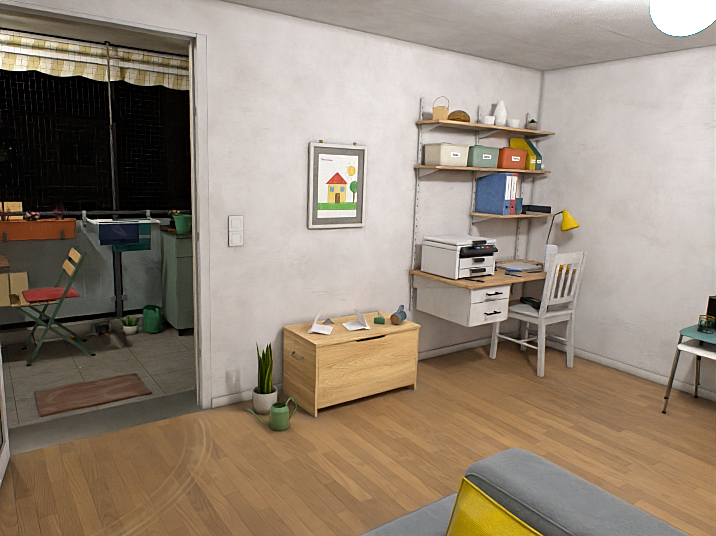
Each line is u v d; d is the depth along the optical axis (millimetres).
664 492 2538
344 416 3208
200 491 2420
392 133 3716
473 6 2848
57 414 3106
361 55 3469
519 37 3449
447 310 3764
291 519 2249
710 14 1984
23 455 2664
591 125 4204
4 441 2548
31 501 2307
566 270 4149
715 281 3570
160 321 4672
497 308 3750
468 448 2883
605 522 1004
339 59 3381
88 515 2229
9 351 4096
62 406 3187
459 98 4024
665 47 3574
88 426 2968
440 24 3212
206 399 3235
